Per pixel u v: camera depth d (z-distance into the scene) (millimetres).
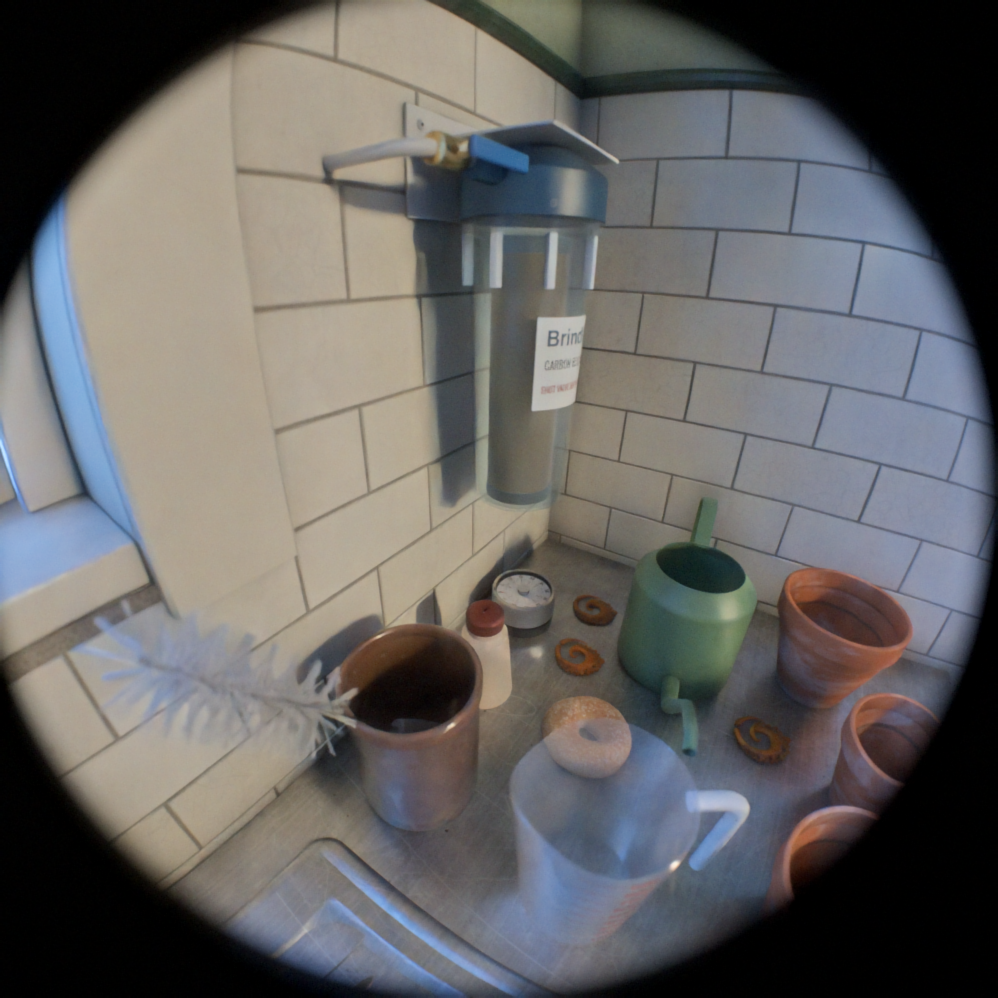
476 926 282
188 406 222
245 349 240
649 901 294
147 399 204
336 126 255
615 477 649
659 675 463
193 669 182
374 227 304
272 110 220
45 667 195
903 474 441
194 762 288
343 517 355
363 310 318
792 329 459
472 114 350
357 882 305
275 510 285
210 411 233
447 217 355
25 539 226
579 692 478
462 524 513
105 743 230
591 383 617
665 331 538
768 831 333
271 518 284
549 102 433
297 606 339
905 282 378
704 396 540
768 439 516
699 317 510
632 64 439
